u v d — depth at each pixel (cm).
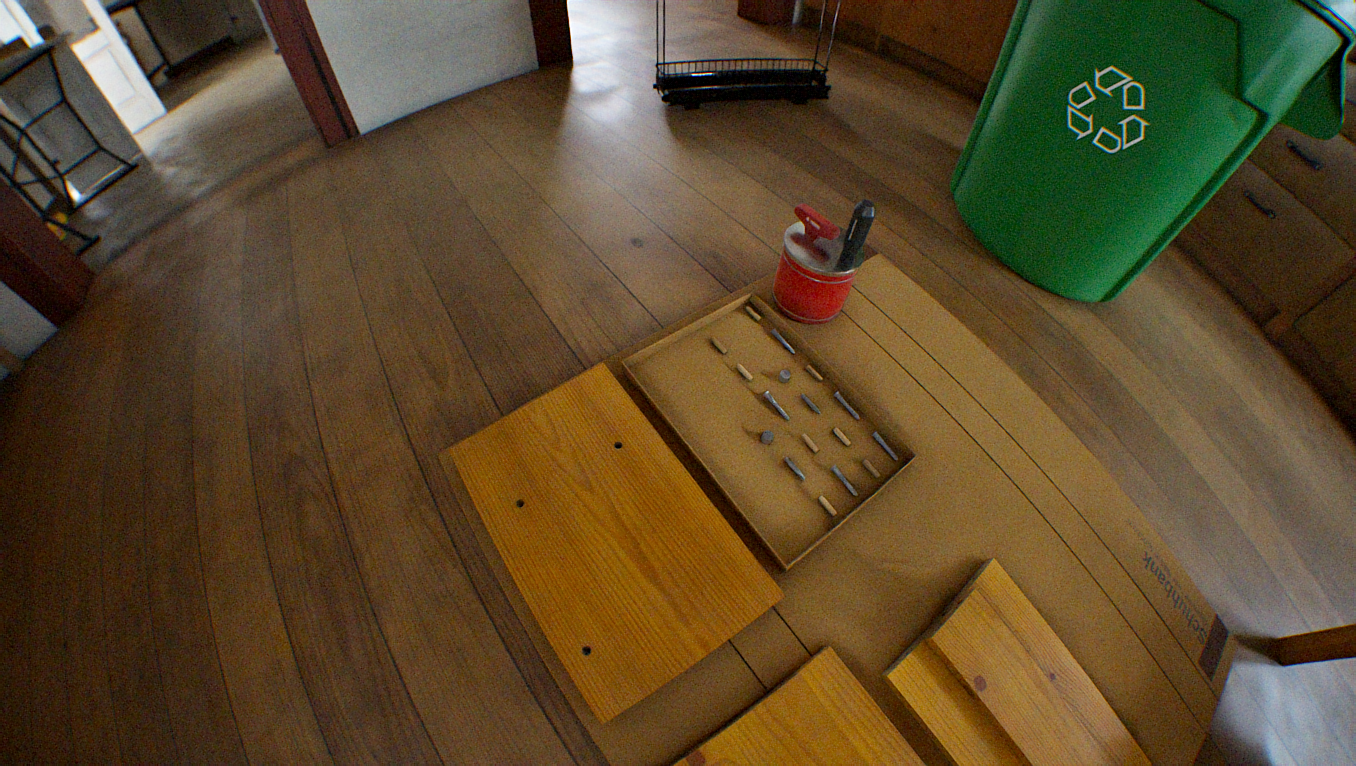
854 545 54.0
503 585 51.9
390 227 89.2
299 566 52.2
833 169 98.6
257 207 100.3
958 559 52.3
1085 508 54.6
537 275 79.2
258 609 48.6
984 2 104.8
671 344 69.8
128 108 167.4
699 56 139.4
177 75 272.6
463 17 108.0
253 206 100.9
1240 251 75.8
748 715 42.8
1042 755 35.6
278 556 52.7
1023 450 60.2
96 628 42.9
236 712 40.9
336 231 90.1
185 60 268.6
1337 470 53.1
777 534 54.8
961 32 118.6
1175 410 63.9
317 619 48.8
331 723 42.1
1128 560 49.7
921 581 51.1
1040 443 60.6
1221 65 30.5
